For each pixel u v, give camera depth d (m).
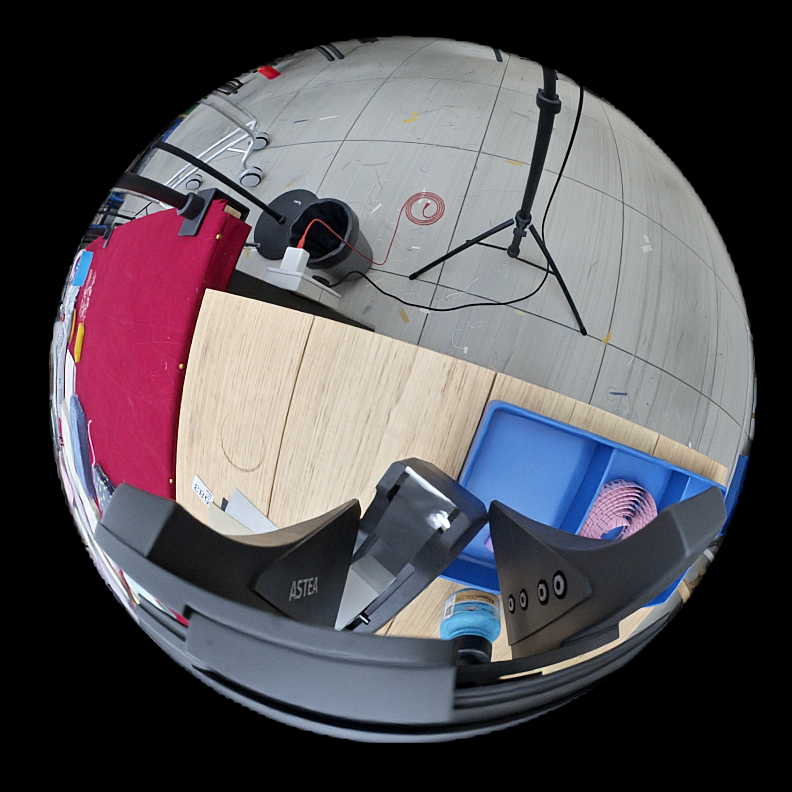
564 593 0.054
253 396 0.253
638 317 0.806
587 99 0.693
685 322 0.748
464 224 0.930
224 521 0.269
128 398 0.310
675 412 0.779
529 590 0.075
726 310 0.653
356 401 0.231
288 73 1.101
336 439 0.236
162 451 0.290
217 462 0.269
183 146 1.346
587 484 0.180
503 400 0.206
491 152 0.885
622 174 0.754
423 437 0.220
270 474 0.253
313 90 1.048
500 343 0.925
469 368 0.211
